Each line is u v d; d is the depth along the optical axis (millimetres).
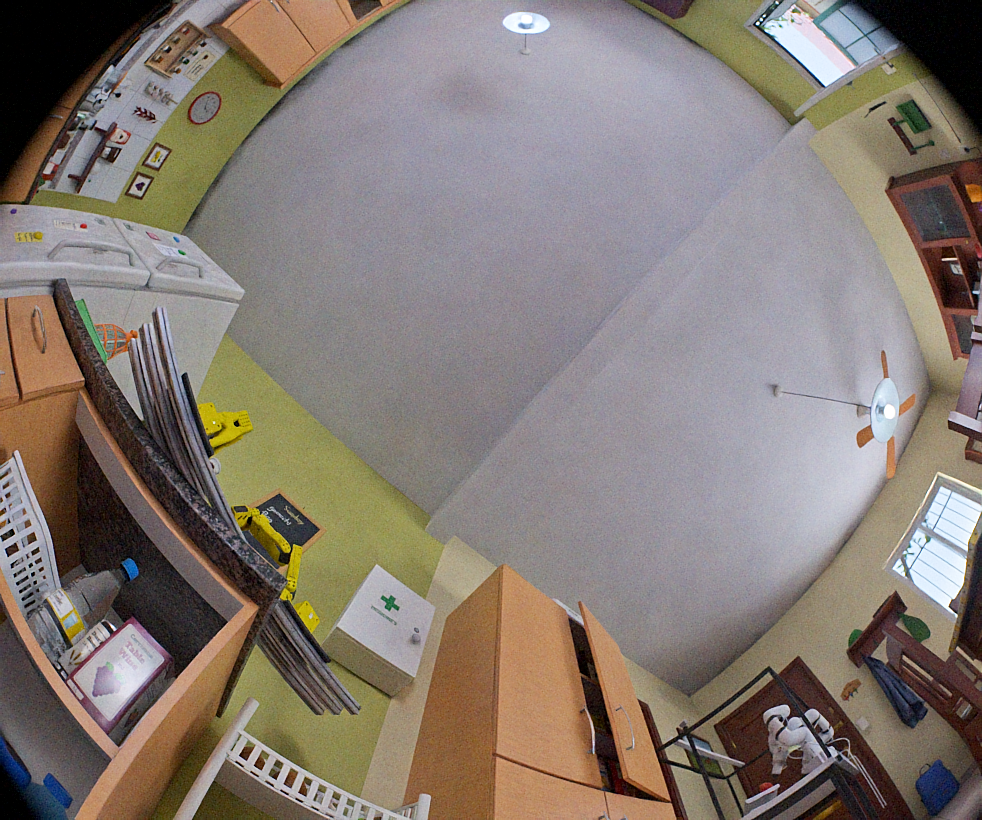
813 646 2072
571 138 1528
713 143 1451
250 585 395
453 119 1483
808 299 1759
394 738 869
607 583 2401
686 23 881
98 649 192
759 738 1916
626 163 1570
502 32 1173
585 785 692
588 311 1879
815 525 2281
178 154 971
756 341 1884
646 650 2610
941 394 1691
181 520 369
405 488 2202
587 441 2104
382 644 987
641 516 2247
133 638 251
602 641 1389
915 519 1704
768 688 2187
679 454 2121
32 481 216
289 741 631
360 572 1384
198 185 1375
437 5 1000
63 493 318
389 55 1227
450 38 1190
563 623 1405
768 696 2141
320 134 1457
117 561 406
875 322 1737
